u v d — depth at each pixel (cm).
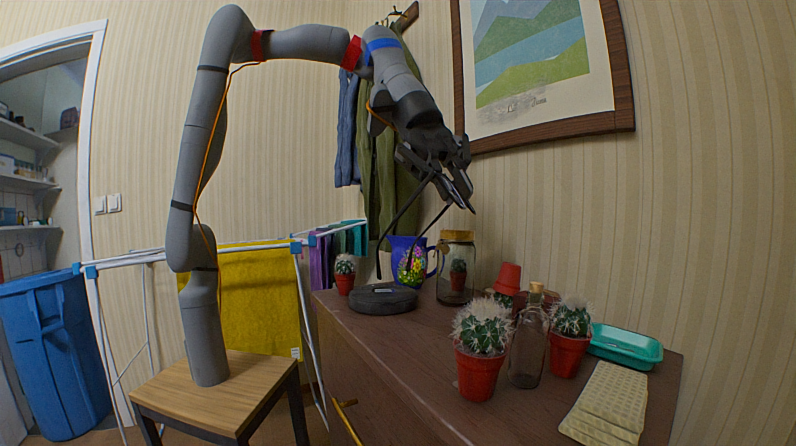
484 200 63.4
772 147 11.6
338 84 136.7
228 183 118.6
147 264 102.5
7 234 70.0
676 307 28.5
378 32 37.6
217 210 118.3
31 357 59.0
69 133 112.0
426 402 24.4
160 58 82.3
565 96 39.1
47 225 103.4
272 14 106.1
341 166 107.6
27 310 56.7
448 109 69.4
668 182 27.4
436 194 79.6
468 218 69.1
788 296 12.2
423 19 71.0
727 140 17.5
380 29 37.7
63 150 112.1
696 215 24.2
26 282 55.2
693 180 23.7
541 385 25.8
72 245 134.4
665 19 19.3
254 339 99.7
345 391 51.9
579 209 42.5
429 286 71.9
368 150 83.1
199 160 39.6
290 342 108.7
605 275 39.5
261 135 122.1
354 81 93.7
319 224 149.1
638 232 33.2
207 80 35.1
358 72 43.9
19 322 53.1
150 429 44.6
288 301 105.1
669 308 29.6
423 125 37.2
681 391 27.4
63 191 120.3
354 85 93.6
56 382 70.7
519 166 52.9
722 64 14.5
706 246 23.4
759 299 16.4
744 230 17.8
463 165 36.5
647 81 26.0
